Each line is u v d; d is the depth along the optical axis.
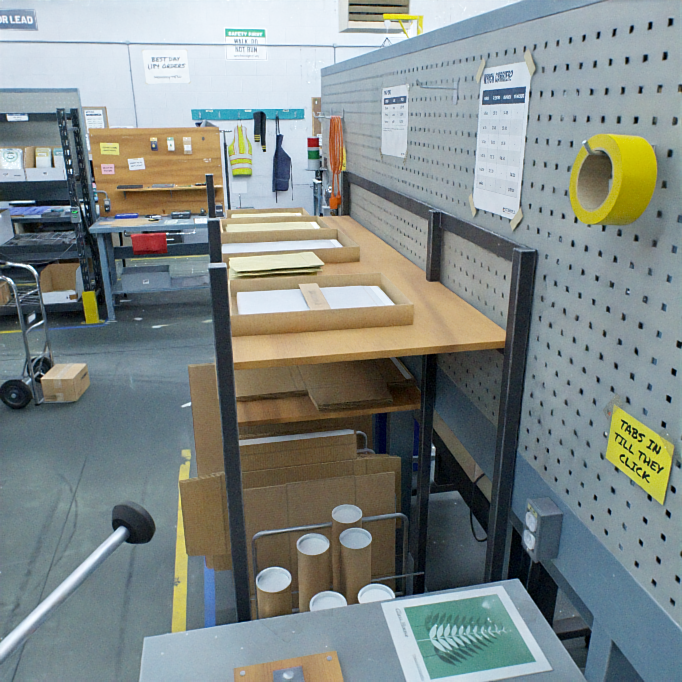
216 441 2.369
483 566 2.657
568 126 1.004
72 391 4.137
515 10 1.141
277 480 2.040
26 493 3.179
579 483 1.052
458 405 1.570
